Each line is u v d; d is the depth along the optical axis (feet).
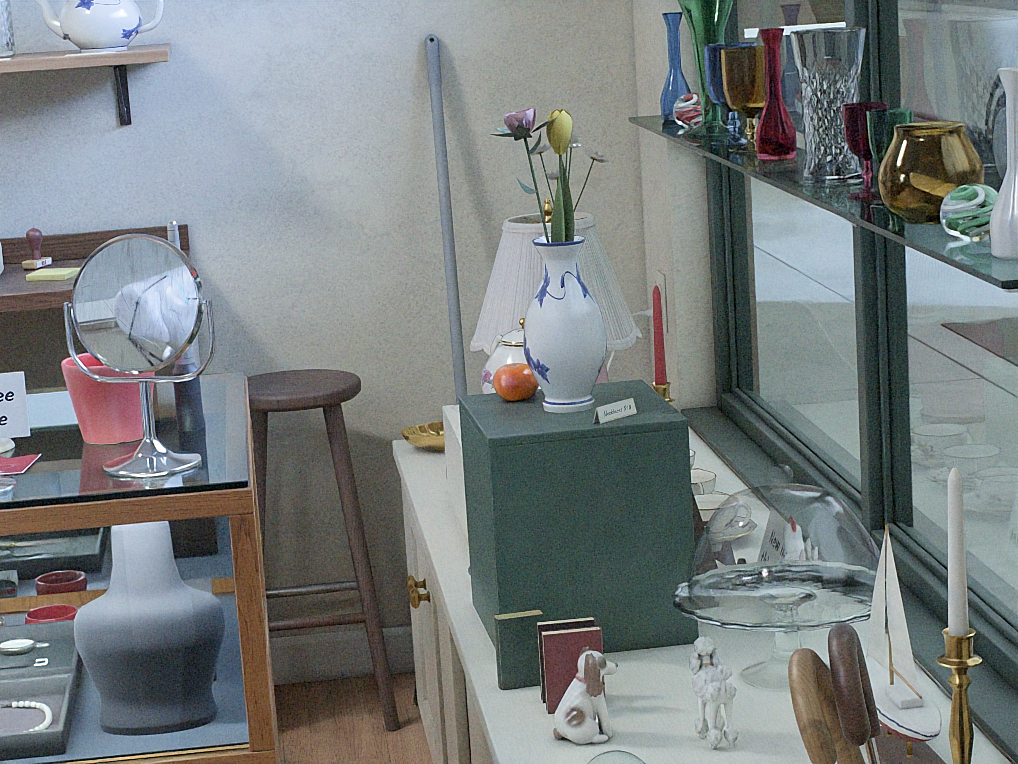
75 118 14.503
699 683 8.617
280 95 14.630
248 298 14.848
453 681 11.095
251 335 14.895
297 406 13.890
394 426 15.121
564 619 9.198
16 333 14.712
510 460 9.555
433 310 15.008
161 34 14.470
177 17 14.462
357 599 15.312
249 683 8.183
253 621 8.142
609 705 9.133
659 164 14.306
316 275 14.873
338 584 14.919
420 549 12.731
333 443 14.091
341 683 15.257
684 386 14.287
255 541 8.089
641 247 15.095
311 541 15.200
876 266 10.624
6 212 14.562
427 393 15.106
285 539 15.176
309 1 14.541
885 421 10.753
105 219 14.644
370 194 14.816
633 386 10.379
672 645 9.817
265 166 14.702
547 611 9.702
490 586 9.885
